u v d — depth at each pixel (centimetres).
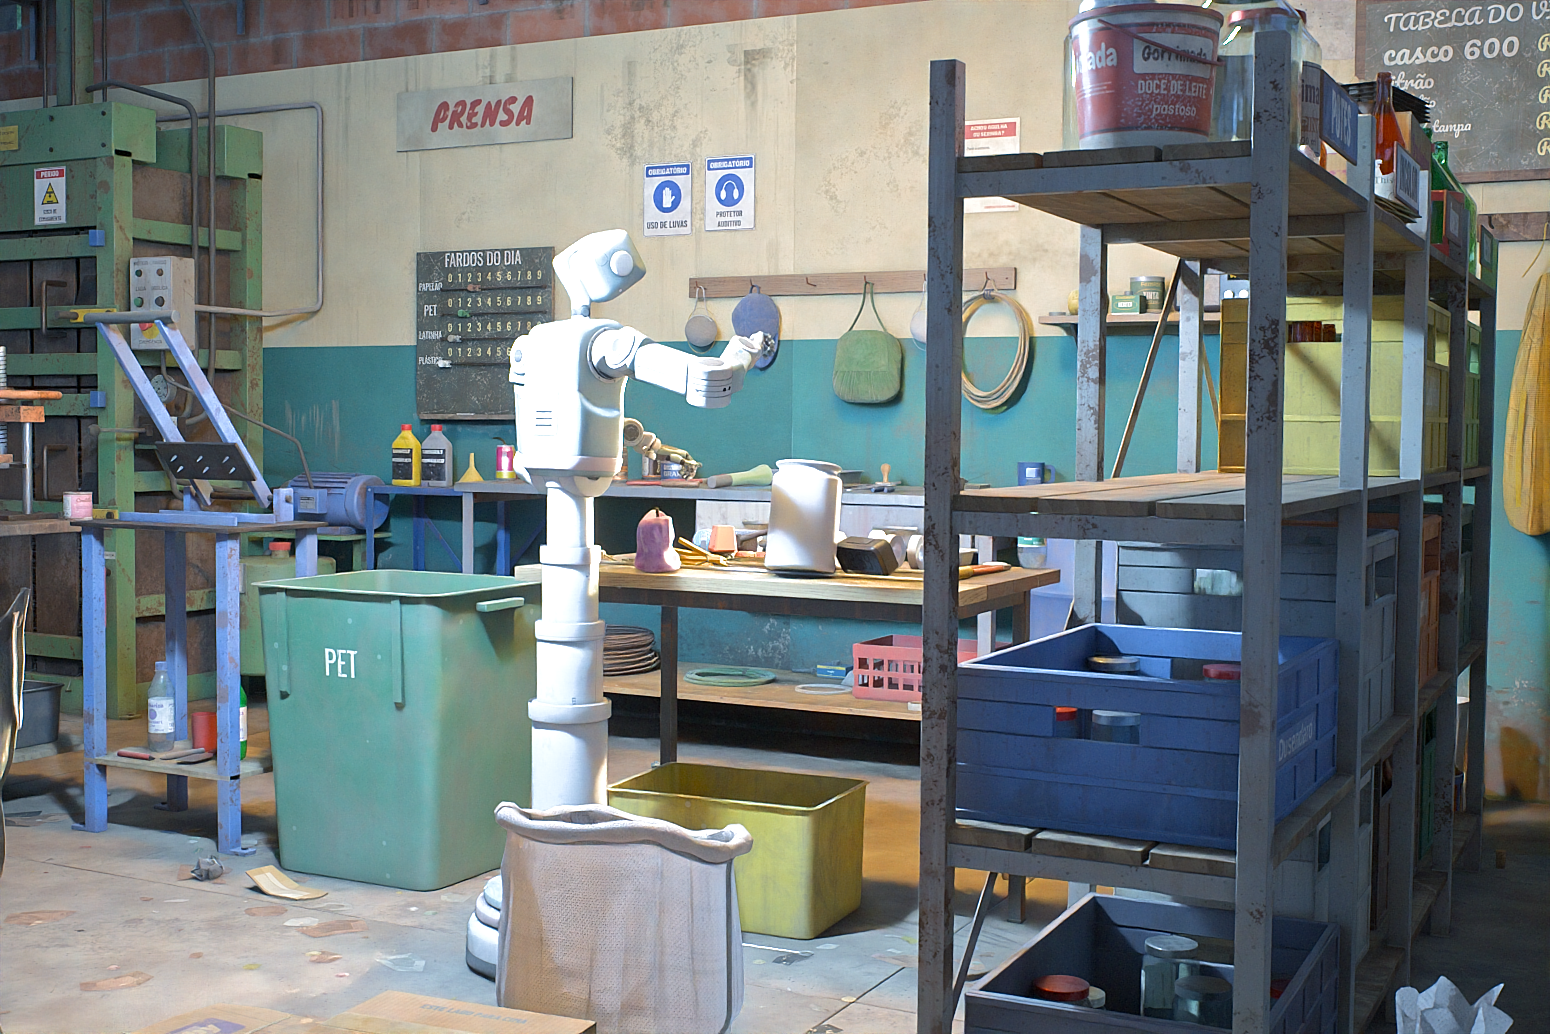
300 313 711.9
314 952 356.7
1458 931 379.8
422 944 364.3
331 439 707.0
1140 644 275.2
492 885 352.7
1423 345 314.5
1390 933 320.9
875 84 595.2
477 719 413.8
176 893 401.1
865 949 363.9
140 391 452.0
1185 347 333.8
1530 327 499.8
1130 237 275.6
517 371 360.3
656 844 241.0
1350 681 262.3
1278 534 207.2
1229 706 214.7
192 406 668.2
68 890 402.5
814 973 347.7
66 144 629.7
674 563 364.4
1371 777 316.0
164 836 455.5
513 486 582.8
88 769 458.4
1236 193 239.5
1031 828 225.9
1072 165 215.6
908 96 590.0
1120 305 540.5
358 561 670.5
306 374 711.6
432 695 399.5
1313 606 272.3
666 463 608.0
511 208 663.7
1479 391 422.8
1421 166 353.9
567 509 346.8
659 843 241.0
